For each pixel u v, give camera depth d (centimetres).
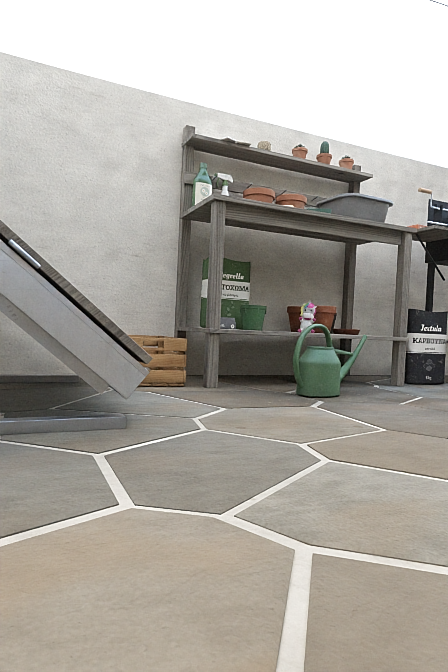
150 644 39.5
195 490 76.5
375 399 193.4
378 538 62.0
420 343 259.3
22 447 96.9
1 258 103.3
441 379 265.2
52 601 44.9
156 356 197.9
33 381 194.1
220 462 92.8
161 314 244.7
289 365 278.3
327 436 120.5
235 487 78.8
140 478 81.1
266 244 269.1
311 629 42.5
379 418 149.5
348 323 287.3
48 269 106.3
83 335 111.0
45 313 107.3
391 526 66.1
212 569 51.9
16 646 38.7
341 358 289.5
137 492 74.4
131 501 71.8
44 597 45.4
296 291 278.6
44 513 64.8
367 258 299.8
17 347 216.8
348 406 170.7
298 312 254.7
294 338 279.2
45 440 103.2
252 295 266.5
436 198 322.6
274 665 38.1
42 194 219.0
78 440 104.4
